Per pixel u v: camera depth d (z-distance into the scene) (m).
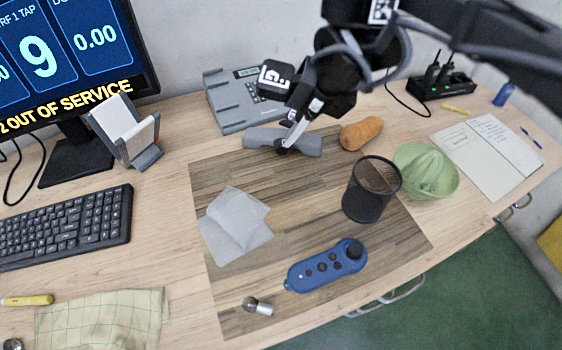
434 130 0.747
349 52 0.217
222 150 0.522
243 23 0.590
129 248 0.375
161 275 0.349
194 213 0.422
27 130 0.411
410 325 0.895
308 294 0.336
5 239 0.345
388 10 0.202
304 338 0.882
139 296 0.318
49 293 0.312
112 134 0.441
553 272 0.901
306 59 0.273
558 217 0.853
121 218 0.395
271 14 0.596
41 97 0.376
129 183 0.442
